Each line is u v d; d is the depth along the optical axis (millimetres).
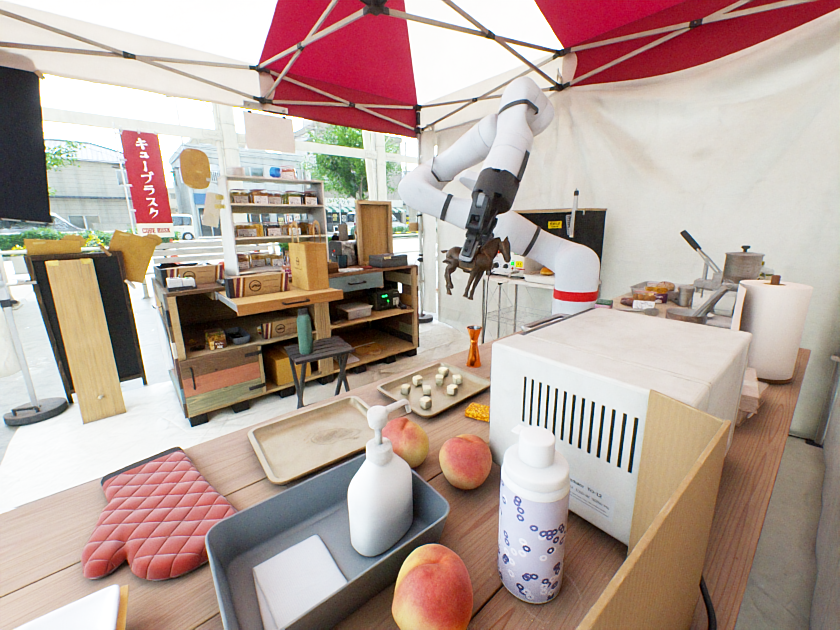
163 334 1890
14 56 1875
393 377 945
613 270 2356
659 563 216
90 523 495
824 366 1730
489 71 2824
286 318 2288
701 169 1980
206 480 562
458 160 787
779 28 1702
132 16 2052
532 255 870
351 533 442
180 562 416
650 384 395
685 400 360
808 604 1034
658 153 2148
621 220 2305
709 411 421
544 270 2252
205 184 2146
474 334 983
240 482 570
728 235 1914
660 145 2135
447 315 3818
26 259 1888
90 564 415
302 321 1786
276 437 681
